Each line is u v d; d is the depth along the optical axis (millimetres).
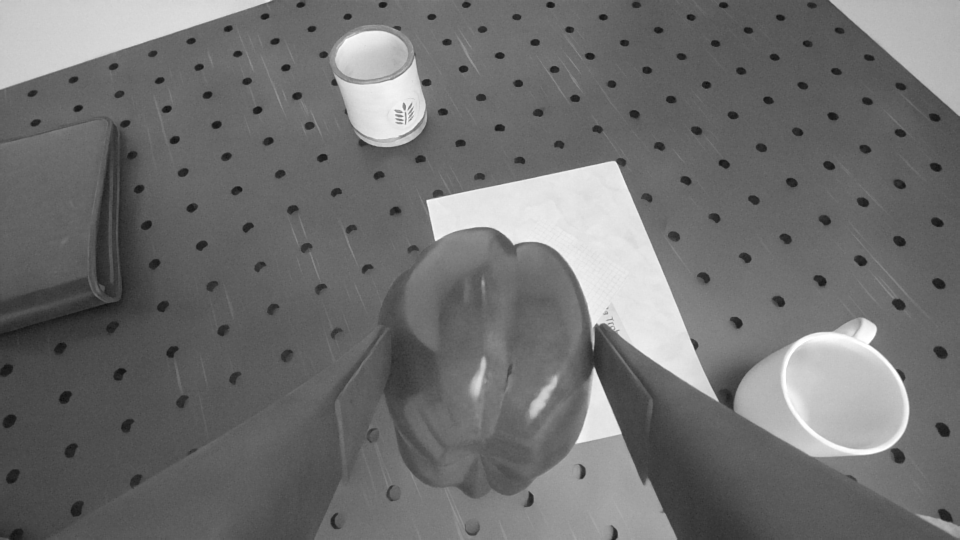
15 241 487
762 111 567
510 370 146
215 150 567
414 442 152
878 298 471
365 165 552
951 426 423
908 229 500
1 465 433
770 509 70
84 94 608
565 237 507
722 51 606
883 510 68
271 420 98
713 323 466
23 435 443
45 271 466
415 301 164
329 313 482
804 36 612
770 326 463
